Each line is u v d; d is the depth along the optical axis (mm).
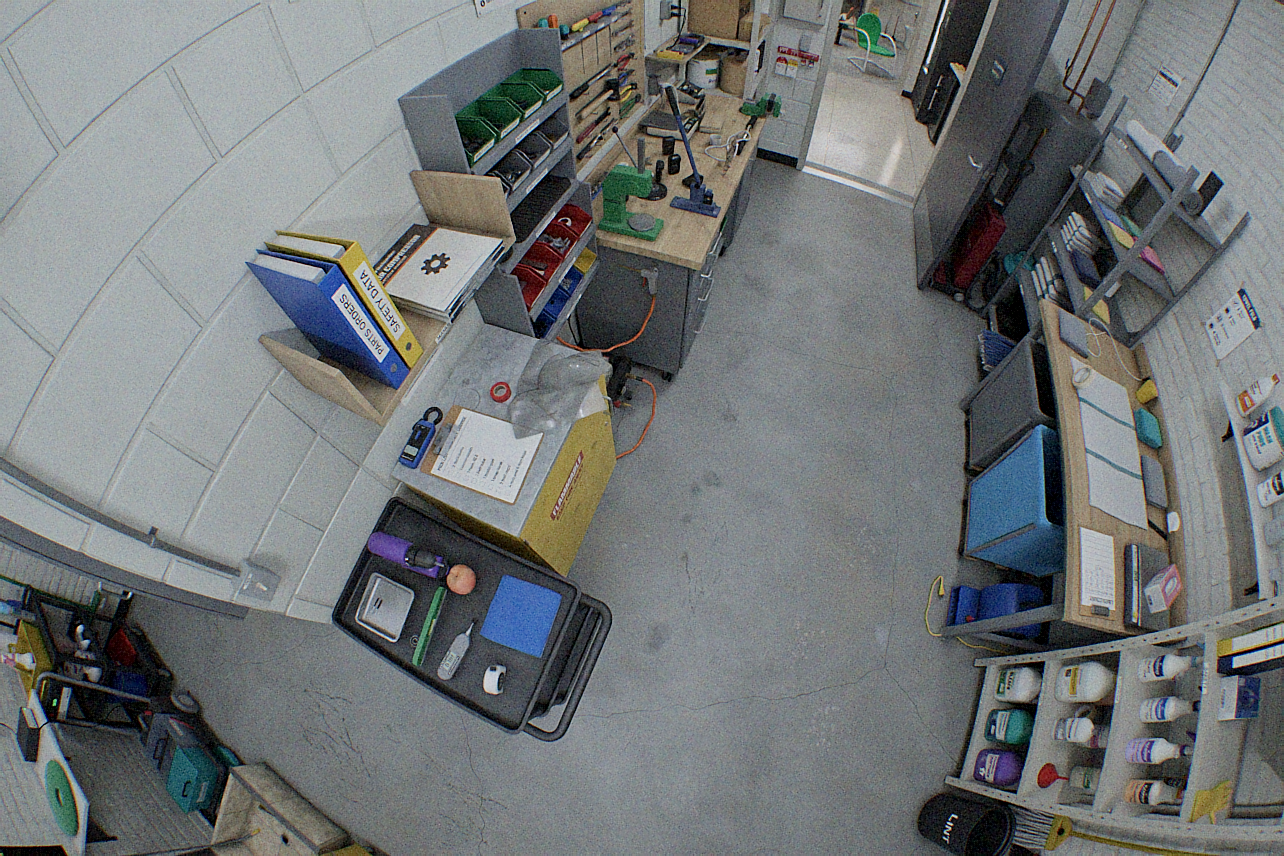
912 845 1250
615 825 1416
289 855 1139
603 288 1955
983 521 1723
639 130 2080
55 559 362
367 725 1575
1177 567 899
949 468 2141
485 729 1611
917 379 2413
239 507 726
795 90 2854
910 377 2419
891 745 1514
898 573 1897
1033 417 1519
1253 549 551
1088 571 992
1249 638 364
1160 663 684
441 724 1609
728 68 2210
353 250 593
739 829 1390
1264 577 419
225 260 564
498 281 1256
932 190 2764
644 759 1562
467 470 1219
